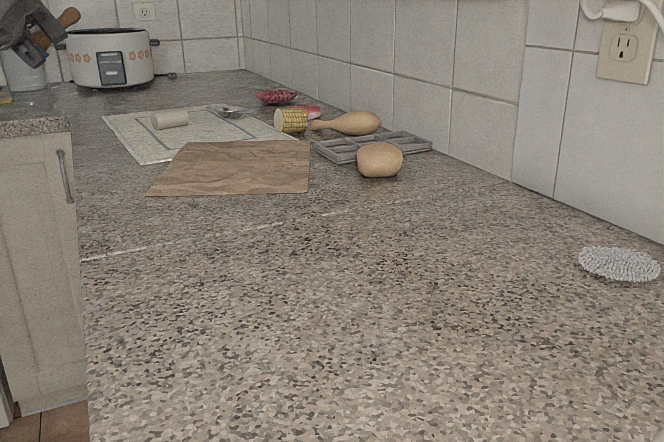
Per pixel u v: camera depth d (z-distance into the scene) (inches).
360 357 18.44
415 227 28.19
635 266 23.31
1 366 64.35
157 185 34.82
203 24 80.32
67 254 60.94
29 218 58.25
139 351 19.00
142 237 27.72
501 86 34.03
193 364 18.28
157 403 16.60
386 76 46.50
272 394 16.85
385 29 45.39
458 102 38.19
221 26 81.39
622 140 26.67
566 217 29.01
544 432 15.25
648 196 25.92
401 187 33.79
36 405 67.97
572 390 16.79
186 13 78.95
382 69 46.91
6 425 63.50
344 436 15.24
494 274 23.50
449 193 32.93
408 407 16.23
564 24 28.63
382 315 20.75
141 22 77.07
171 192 33.59
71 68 67.45
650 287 22.29
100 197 33.19
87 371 18.13
